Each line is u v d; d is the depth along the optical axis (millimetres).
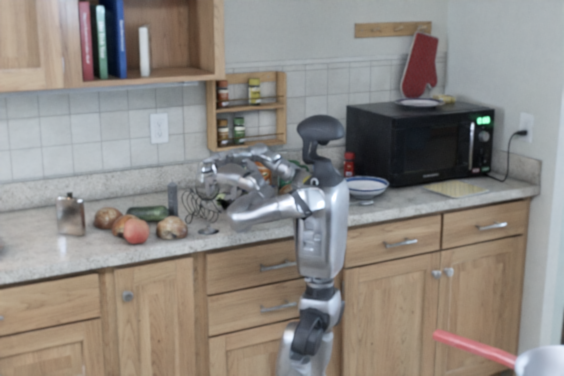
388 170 3113
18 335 2324
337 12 3286
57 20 2446
